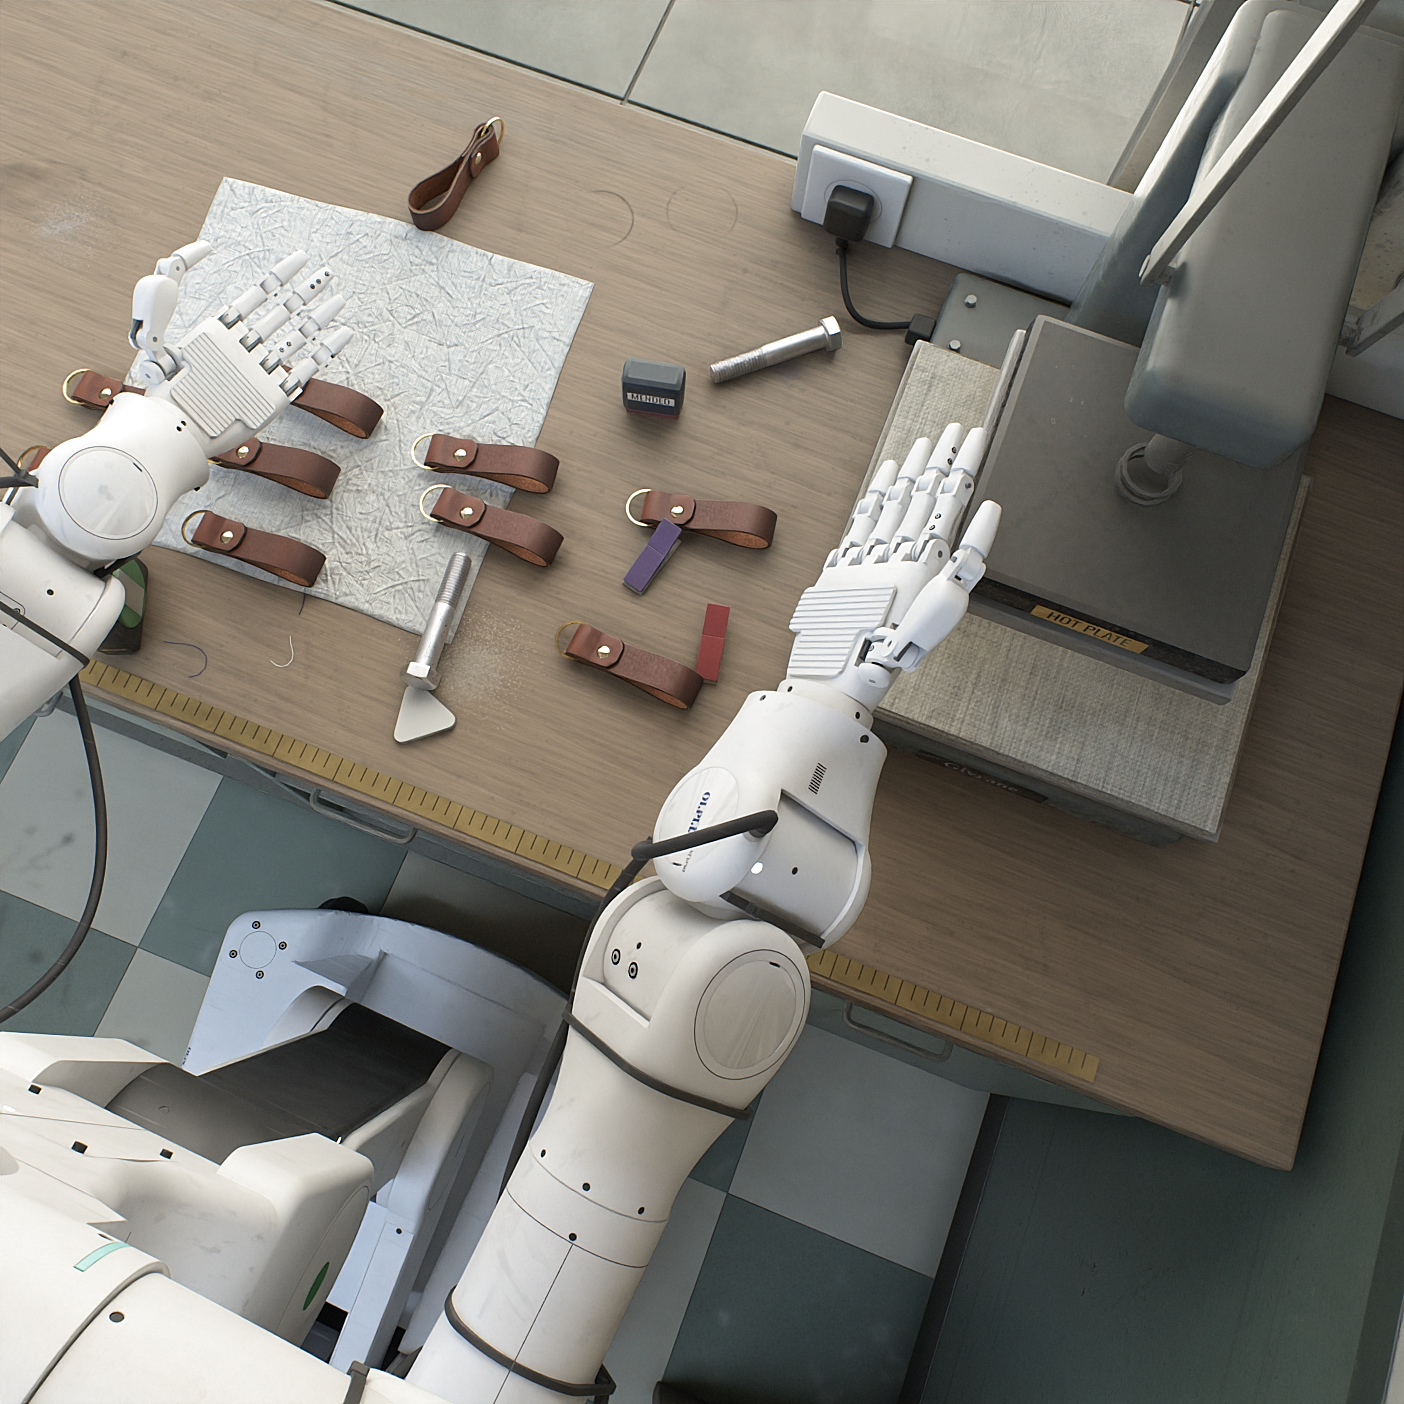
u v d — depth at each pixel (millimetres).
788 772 598
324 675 942
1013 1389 1256
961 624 882
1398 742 976
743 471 996
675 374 959
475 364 1017
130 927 1767
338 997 1191
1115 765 856
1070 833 919
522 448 965
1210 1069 874
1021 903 904
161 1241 564
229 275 1036
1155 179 764
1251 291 622
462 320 1028
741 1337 1635
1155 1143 1142
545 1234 570
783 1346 1633
